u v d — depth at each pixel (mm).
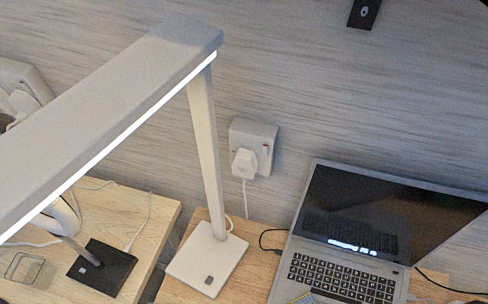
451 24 282
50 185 184
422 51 309
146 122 530
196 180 650
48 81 520
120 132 212
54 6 391
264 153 462
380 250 591
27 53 479
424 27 291
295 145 469
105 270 625
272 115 432
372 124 396
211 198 496
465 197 426
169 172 654
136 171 694
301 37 330
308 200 530
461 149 392
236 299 619
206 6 333
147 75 229
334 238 604
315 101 391
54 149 191
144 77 228
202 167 427
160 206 701
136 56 238
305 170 514
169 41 250
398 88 347
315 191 505
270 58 360
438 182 450
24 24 431
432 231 502
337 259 631
